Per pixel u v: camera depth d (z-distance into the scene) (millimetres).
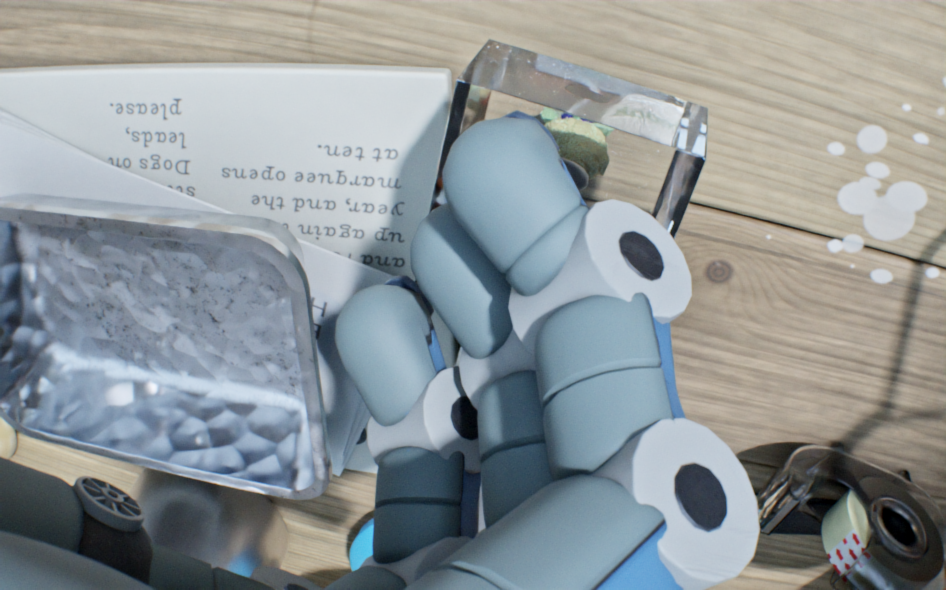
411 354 185
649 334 132
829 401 336
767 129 274
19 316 346
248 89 286
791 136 273
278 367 353
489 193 142
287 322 337
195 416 358
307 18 276
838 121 267
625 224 145
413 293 194
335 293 327
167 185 316
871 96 259
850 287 303
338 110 286
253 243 266
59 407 359
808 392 335
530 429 158
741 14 252
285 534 440
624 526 107
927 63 249
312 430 313
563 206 141
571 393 130
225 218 297
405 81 276
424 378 185
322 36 280
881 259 294
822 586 408
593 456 123
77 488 150
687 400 348
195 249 323
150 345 360
